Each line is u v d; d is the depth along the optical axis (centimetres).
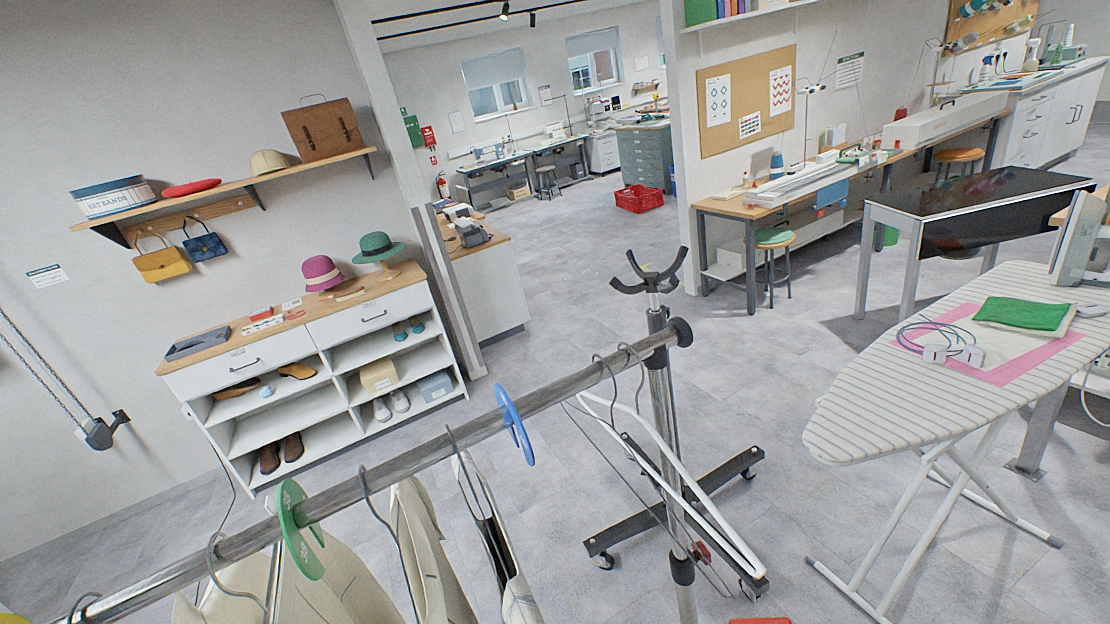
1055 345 113.4
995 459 183.9
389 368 272.8
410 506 59.4
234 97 228.2
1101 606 135.9
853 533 170.4
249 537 41.3
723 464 194.2
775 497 190.2
